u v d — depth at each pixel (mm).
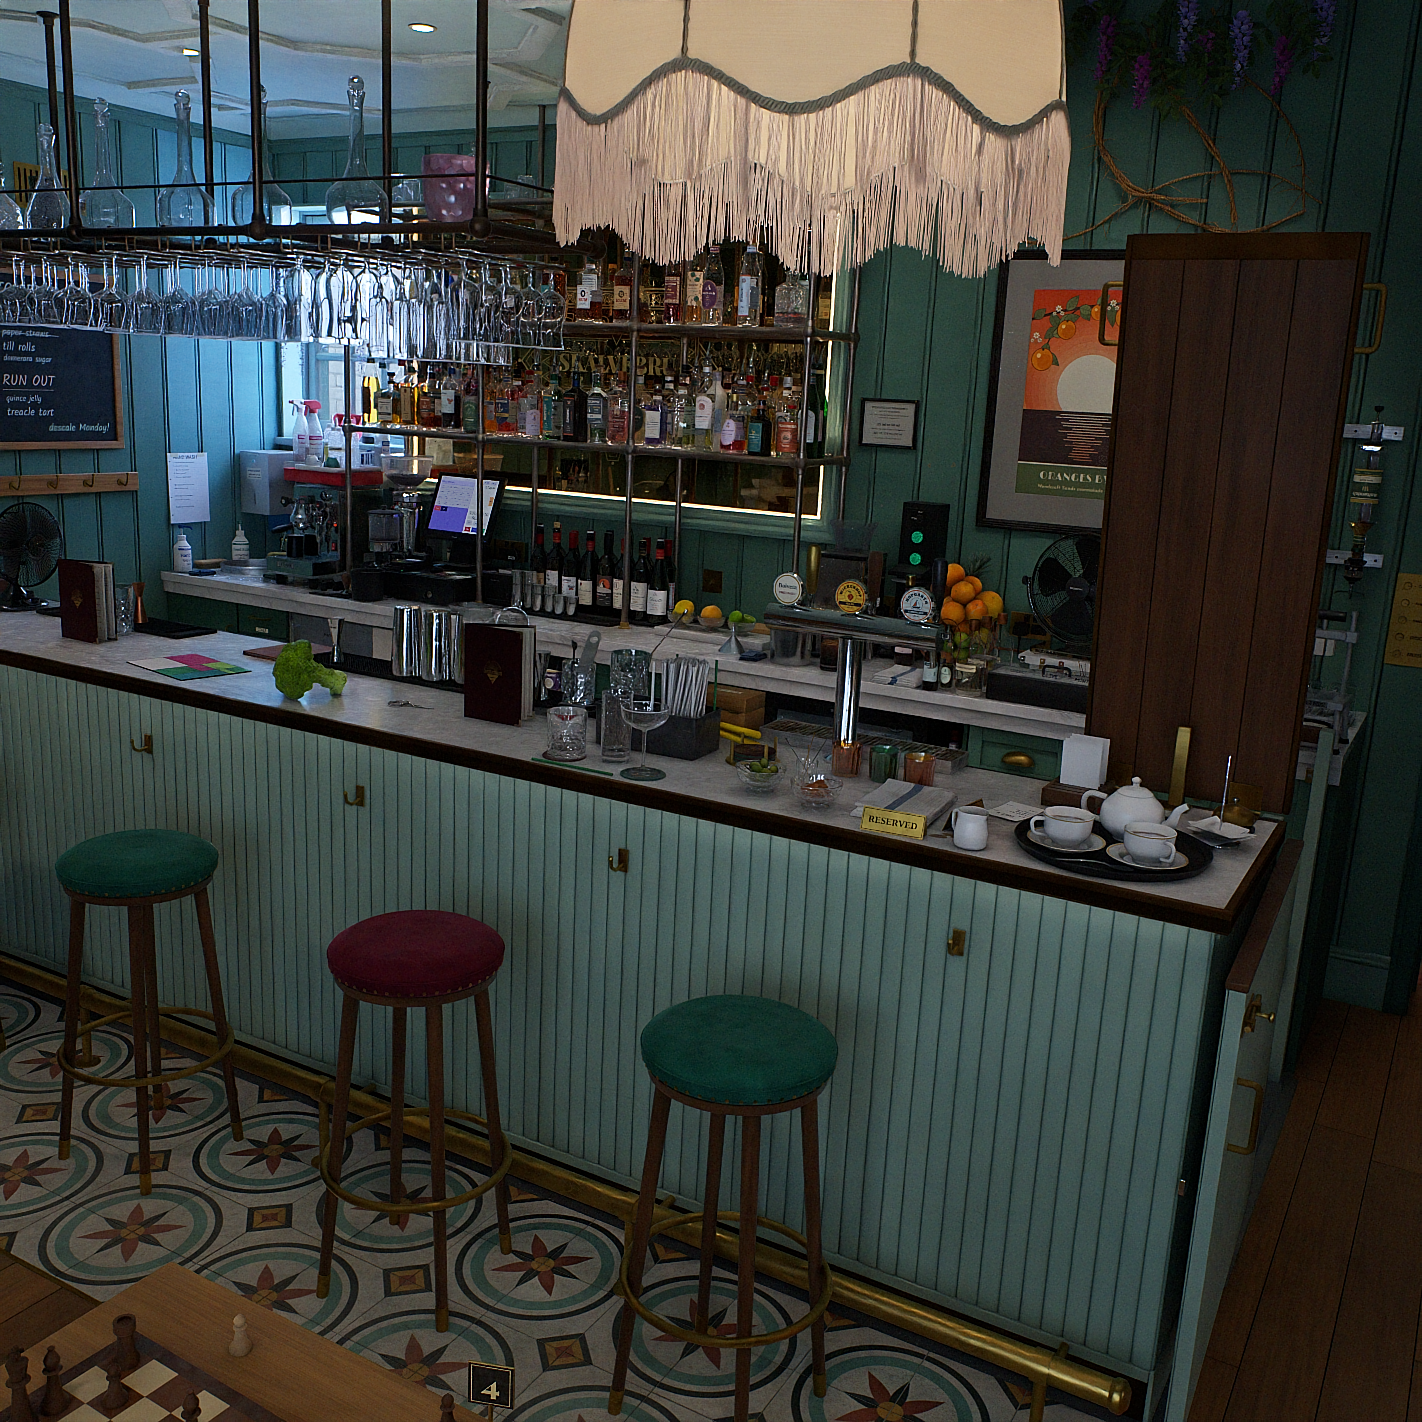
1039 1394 2450
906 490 4957
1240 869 2470
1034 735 4201
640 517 5486
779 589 3043
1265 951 2407
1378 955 4439
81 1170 3228
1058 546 4728
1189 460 2683
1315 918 3889
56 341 5385
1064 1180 2551
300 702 3350
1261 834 2682
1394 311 4104
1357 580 4082
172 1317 1641
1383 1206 3348
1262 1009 2570
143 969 3080
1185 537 2727
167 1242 2980
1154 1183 2470
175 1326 1626
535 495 5678
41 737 3850
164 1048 3860
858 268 4820
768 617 3061
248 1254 2954
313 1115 3515
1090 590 4512
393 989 2591
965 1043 2602
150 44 4599
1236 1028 2195
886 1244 2767
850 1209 2795
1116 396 2717
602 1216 3150
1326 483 2573
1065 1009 2490
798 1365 2704
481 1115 3265
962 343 4762
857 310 4855
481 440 5318
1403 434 4149
